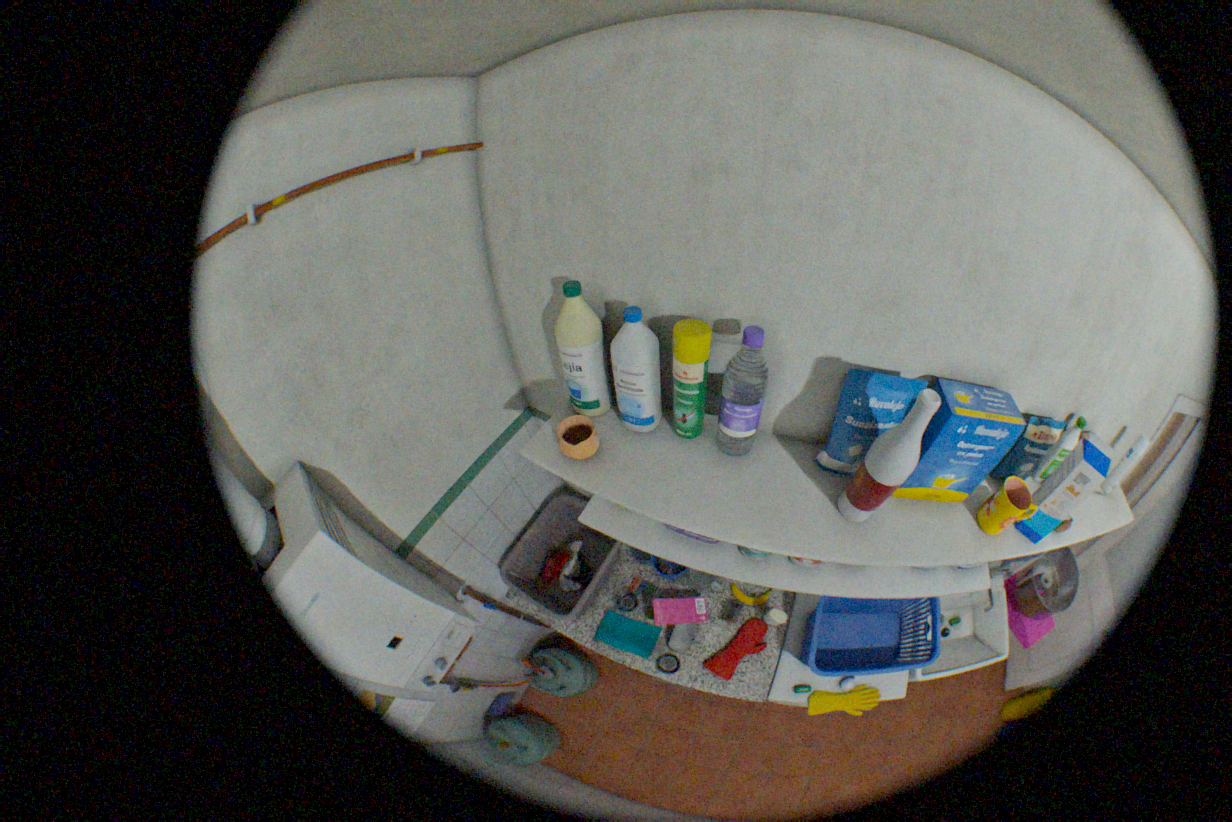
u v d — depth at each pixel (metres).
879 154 0.347
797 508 0.473
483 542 0.689
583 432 0.584
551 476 1.080
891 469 0.356
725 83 0.365
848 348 0.494
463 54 0.307
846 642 0.686
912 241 0.384
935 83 0.265
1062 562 0.528
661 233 0.506
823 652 0.666
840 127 0.348
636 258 0.542
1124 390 0.251
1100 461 0.184
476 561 0.641
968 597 0.697
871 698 0.413
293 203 0.159
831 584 0.569
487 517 0.724
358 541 0.218
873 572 0.578
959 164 0.306
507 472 0.832
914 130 0.312
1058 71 0.114
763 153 0.400
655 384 0.576
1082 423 0.307
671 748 0.488
